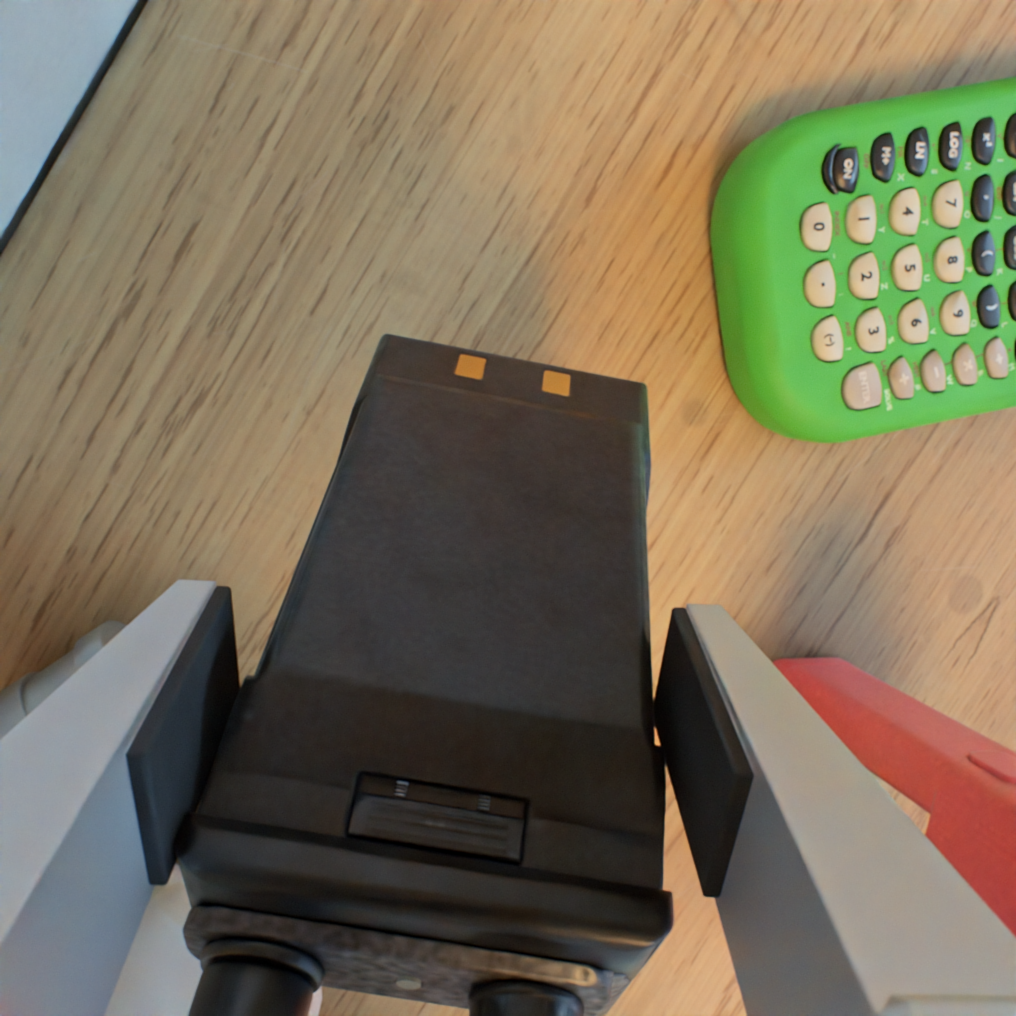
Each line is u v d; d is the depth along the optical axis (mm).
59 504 203
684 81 216
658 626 243
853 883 70
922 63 228
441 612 108
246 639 218
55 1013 69
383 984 99
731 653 102
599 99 212
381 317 211
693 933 265
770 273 208
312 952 94
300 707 98
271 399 209
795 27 219
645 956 93
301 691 98
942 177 213
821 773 83
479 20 203
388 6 198
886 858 73
